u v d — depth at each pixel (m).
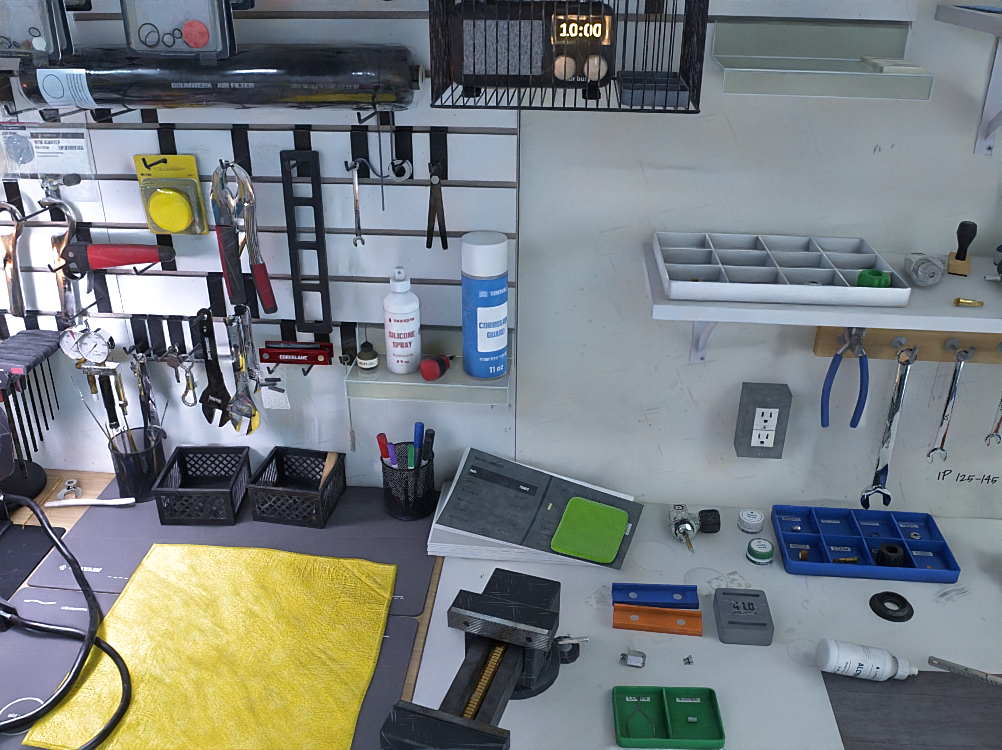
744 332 1.336
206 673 1.130
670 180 1.242
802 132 1.195
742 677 1.135
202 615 1.228
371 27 1.167
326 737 1.041
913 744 1.033
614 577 1.315
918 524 1.421
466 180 1.263
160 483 1.410
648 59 1.154
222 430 1.505
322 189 1.276
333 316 1.366
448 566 1.337
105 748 1.020
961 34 1.119
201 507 1.403
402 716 0.920
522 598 1.115
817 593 1.280
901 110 1.169
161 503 1.398
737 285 1.069
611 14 0.967
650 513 1.460
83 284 1.381
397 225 1.290
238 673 1.130
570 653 1.157
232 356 1.321
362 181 1.278
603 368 1.385
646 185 1.249
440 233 1.245
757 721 1.069
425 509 1.439
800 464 1.430
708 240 1.221
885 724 1.061
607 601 1.267
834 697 1.101
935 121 1.171
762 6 1.111
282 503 1.471
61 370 1.481
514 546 1.343
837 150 1.201
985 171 1.194
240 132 1.245
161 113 1.246
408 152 1.237
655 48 1.147
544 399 1.420
